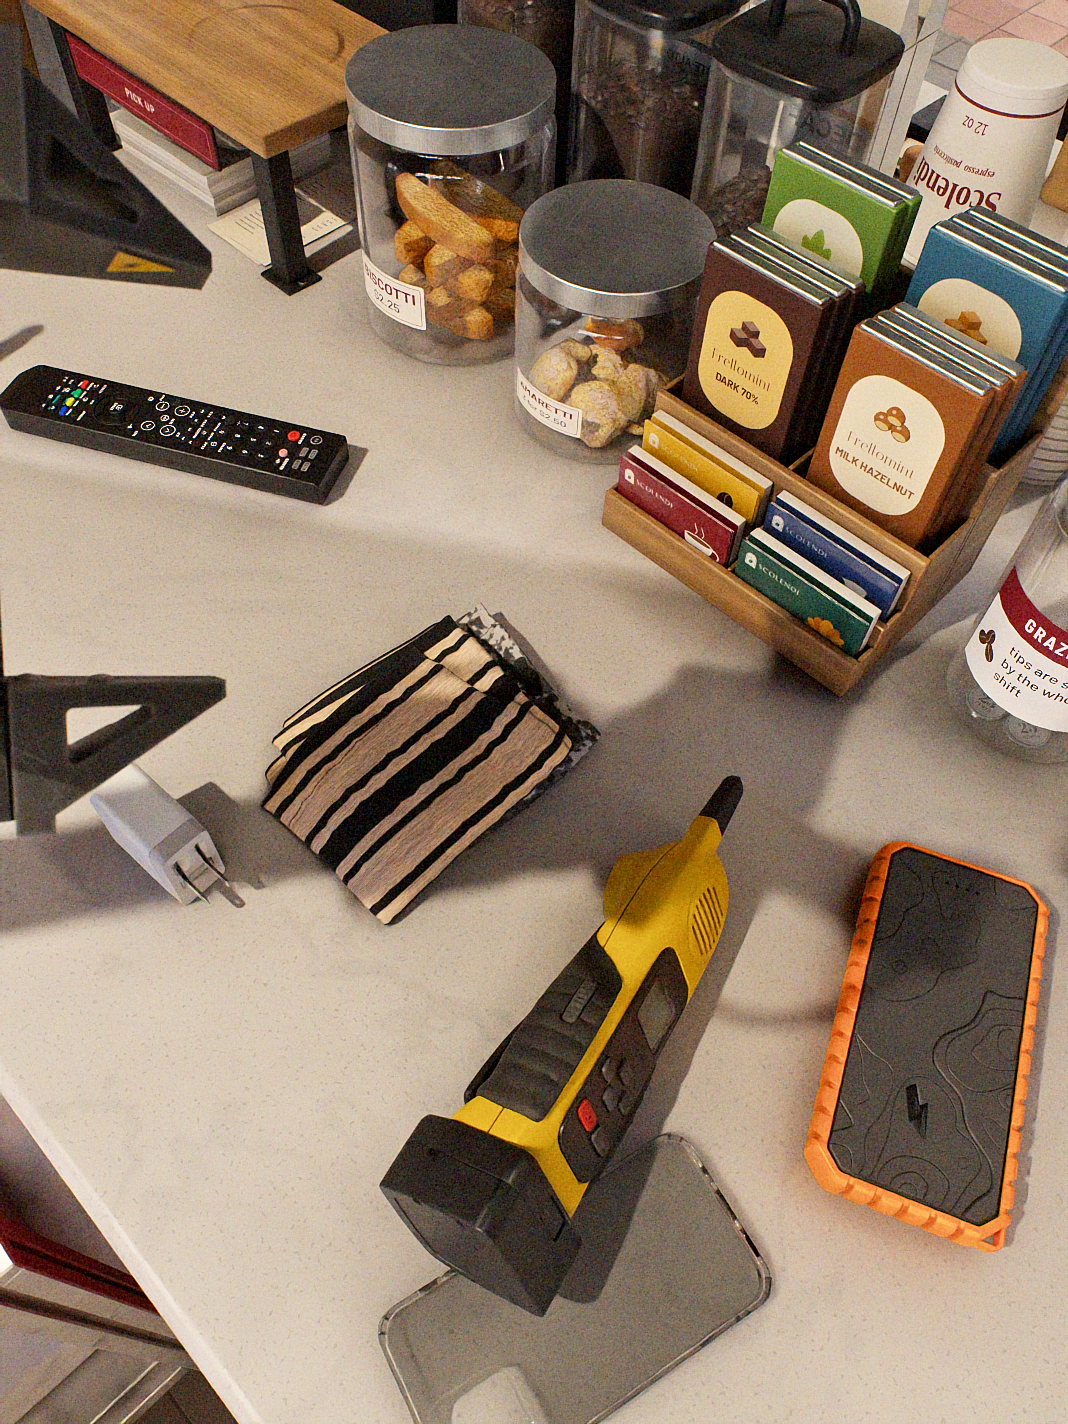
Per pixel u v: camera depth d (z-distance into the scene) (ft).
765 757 1.962
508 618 2.124
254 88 2.438
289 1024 1.660
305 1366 1.409
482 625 2.052
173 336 2.575
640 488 2.130
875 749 1.979
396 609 2.127
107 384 2.365
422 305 2.411
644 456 2.112
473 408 2.466
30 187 0.669
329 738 1.872
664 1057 1.650
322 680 2.025
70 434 2.314
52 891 1.770
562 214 2.161
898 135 2.588
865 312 1.896
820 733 1.995
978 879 1.755
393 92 2.151
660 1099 1.615
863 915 1.725
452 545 2.227
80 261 0.756
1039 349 1.700
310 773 1.847
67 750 0.760
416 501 2.295
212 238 2.802
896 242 1.808
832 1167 1.497
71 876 1.786
